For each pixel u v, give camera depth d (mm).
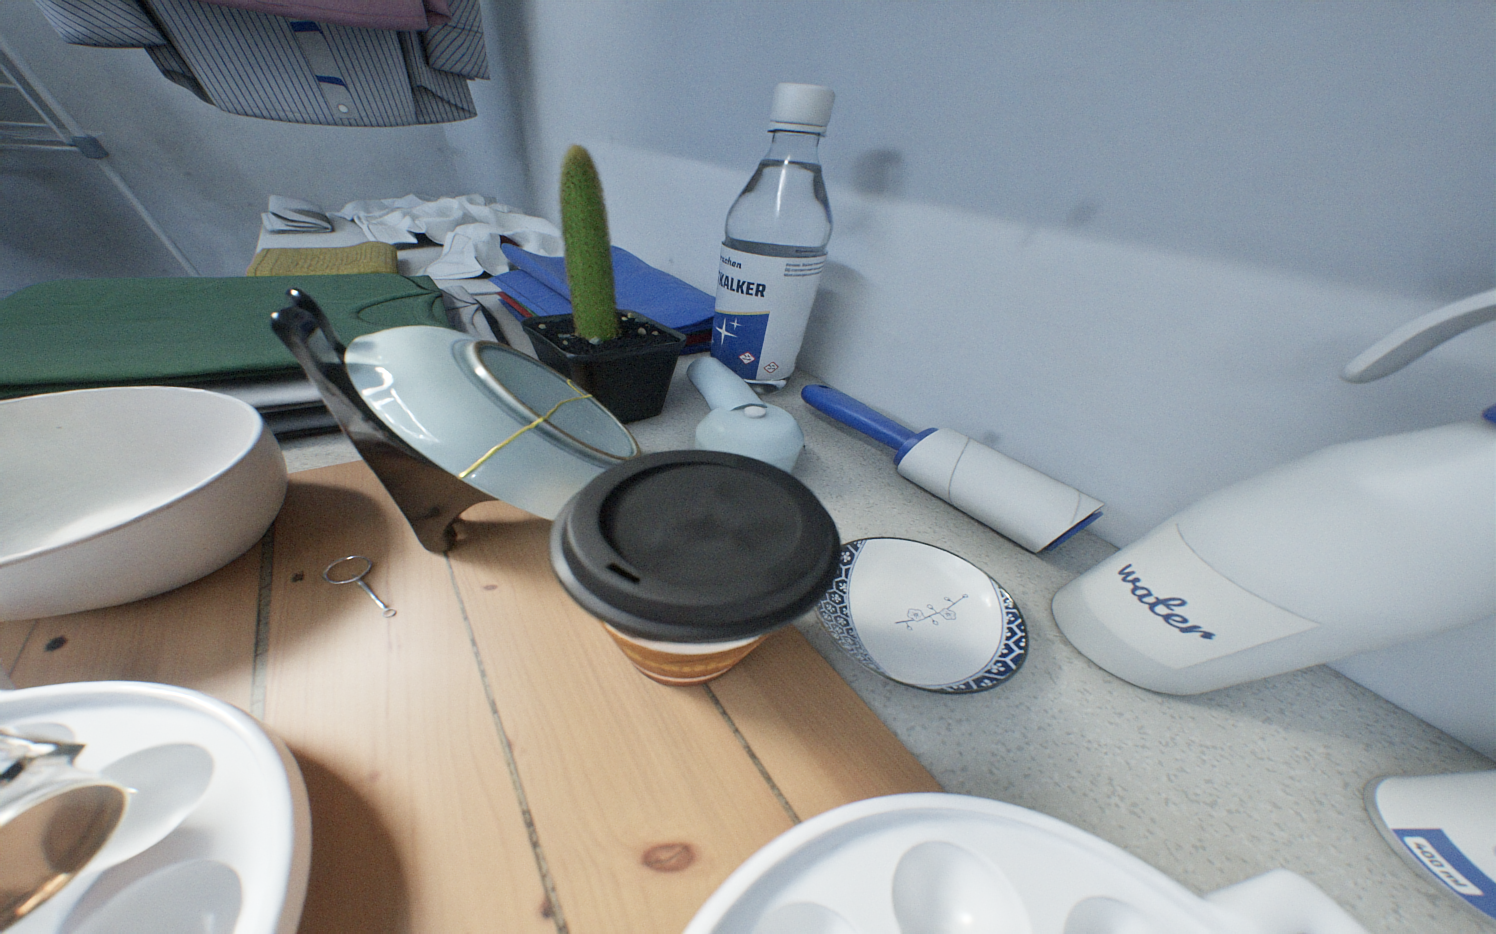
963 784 175
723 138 438
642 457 150
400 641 202
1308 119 176
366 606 214
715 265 529
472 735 174
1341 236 180
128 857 122
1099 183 232
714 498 140
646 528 129
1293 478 153
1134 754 189
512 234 668
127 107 1117
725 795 165
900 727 190
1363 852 167
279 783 130
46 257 1235
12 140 1079
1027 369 295
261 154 1273
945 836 139
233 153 1248
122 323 328
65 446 233
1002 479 269
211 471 256
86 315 331
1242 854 164
